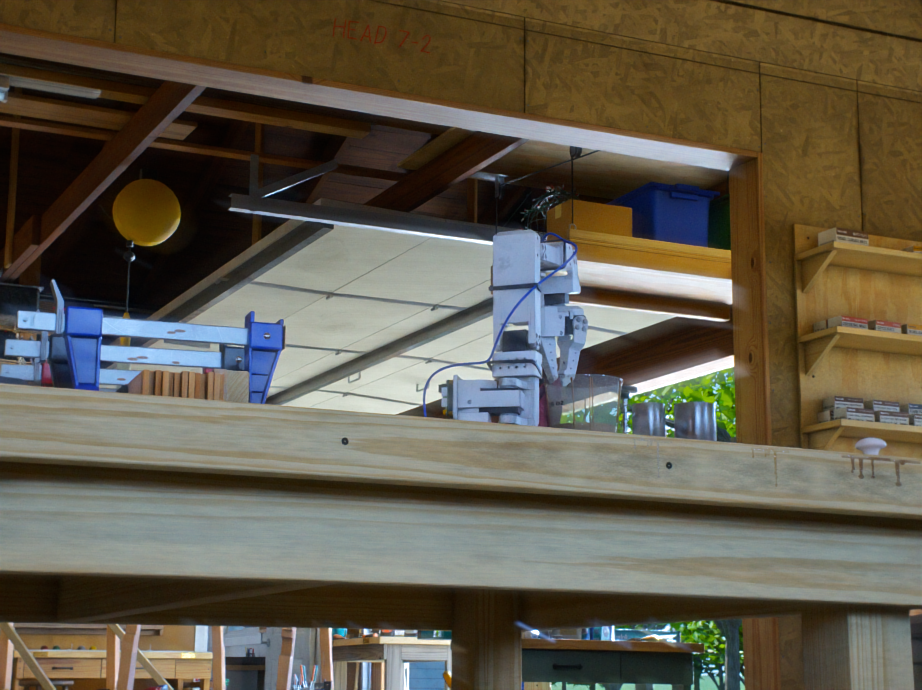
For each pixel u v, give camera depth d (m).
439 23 4.984
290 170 10.133
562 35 5.161
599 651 6.931
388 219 6.630
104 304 8.698
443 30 4.985
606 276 6.596
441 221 6.799
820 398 5.308
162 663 11.097
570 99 5.132
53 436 1.535
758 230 5.347
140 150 6.406
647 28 5.302
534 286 2.003
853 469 1.910
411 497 1.736
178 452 1.581
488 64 5.030
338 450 1.650
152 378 1.742
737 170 5.483
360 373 9.780
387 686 9.851
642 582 1.834
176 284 11.090
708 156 5.382
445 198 10.613
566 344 2.185
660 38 5.317
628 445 1.791
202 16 4.665
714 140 5.334
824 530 1.948
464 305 8.123
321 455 1.641
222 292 7.756
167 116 6.026
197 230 10.568
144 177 6.607
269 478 1.675
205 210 10.387
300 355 9.356
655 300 6.905
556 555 1.795
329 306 8.165
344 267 7.430
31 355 1.937
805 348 5.311
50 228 7.612
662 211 6.412
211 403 1.604
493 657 2.854
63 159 9.755
